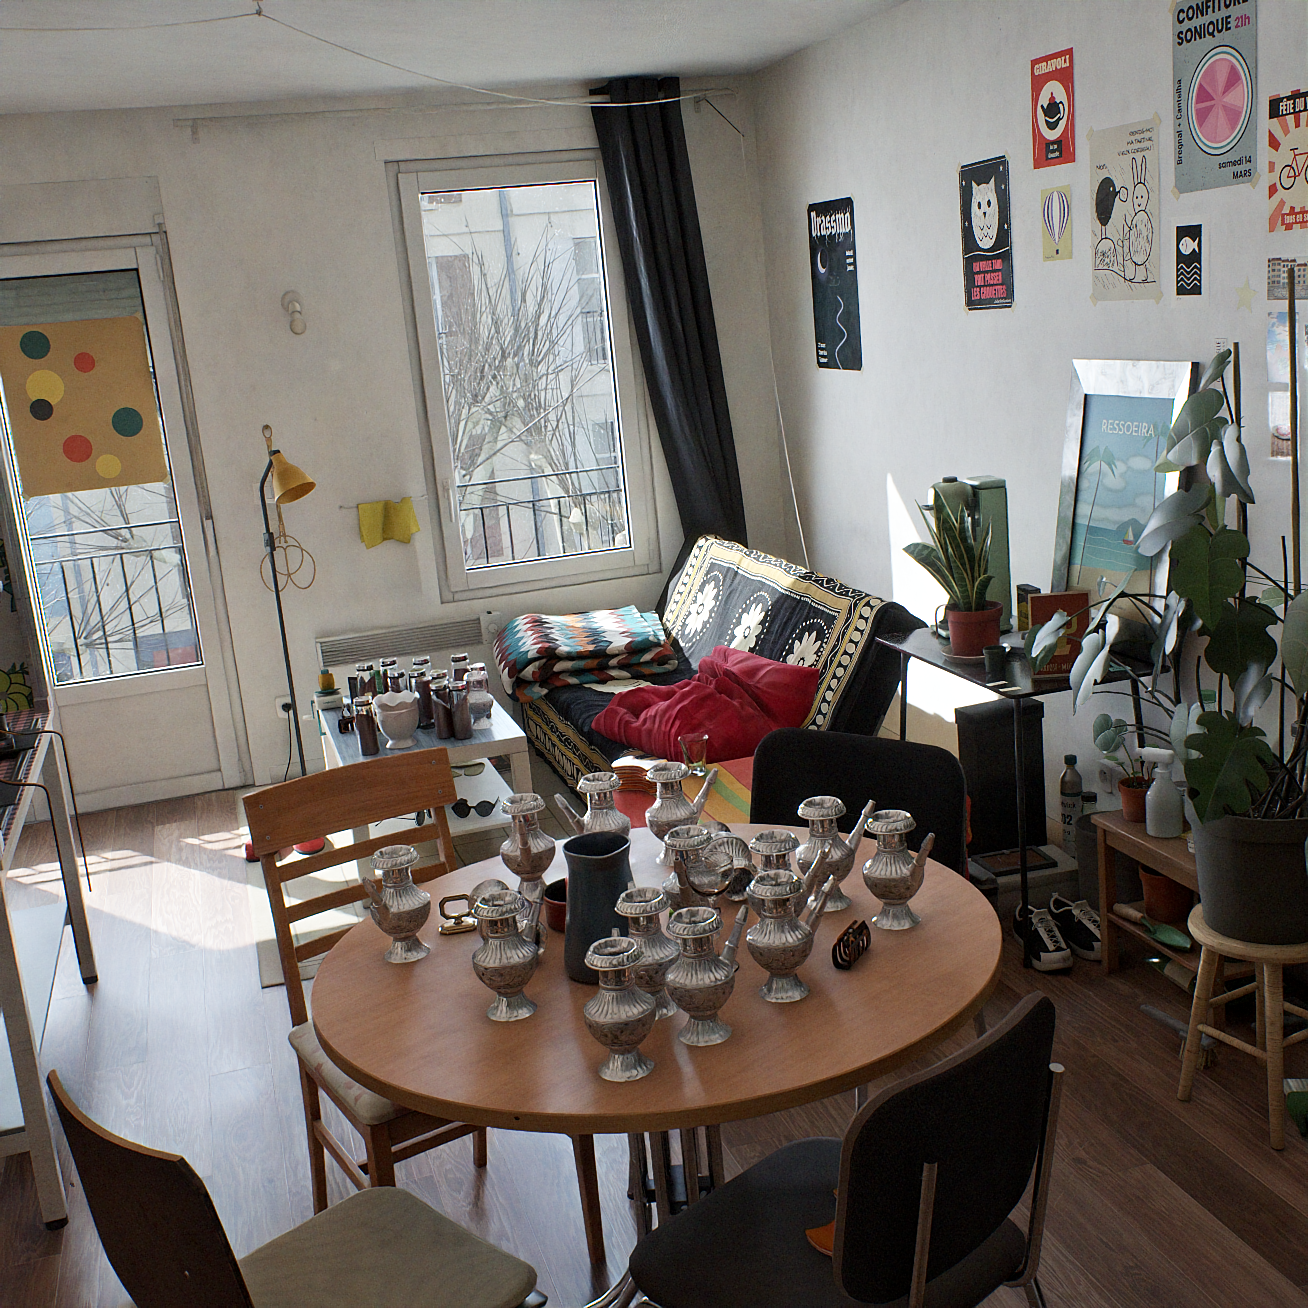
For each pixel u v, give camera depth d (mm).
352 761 4633
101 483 5753
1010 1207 2010
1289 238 3366
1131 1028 3558
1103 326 4079
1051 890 4227
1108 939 3811
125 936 4682
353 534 6021
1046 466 4455
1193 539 2837
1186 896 3698
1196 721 2725
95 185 5524
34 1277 3012
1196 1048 3199
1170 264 3772
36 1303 2930
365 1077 2112
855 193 5385
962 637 4056
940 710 5363
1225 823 2960
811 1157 2305
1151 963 3765
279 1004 4108
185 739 6017
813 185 5714
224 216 5672
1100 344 4105
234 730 6039
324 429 5915
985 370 4706
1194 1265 2721
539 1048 2127
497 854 5061
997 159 4457
